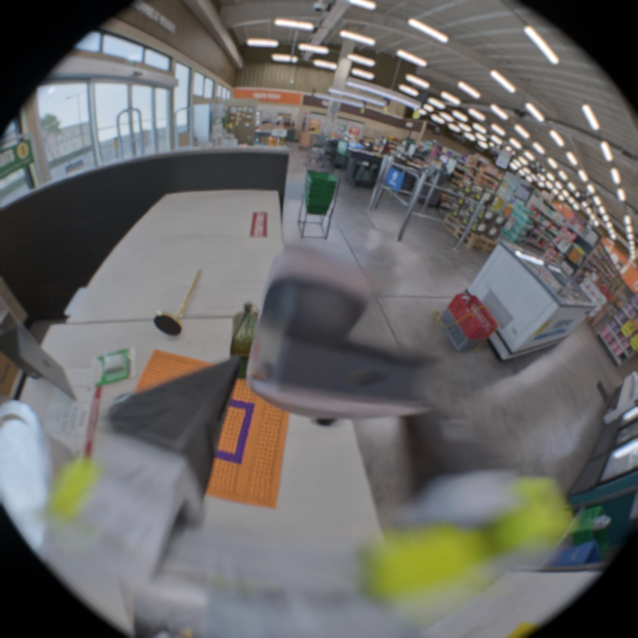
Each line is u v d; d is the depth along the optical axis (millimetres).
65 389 221
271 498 249
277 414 336
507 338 1708
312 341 62
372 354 69
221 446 282
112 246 945
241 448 288
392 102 9991
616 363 2565
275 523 228
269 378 63
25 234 556
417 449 73
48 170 838
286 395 58
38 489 78
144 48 1187
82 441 204
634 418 842
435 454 63
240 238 660
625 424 936
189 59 2616
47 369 191
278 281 123
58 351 277
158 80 1901
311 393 63
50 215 604
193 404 56
